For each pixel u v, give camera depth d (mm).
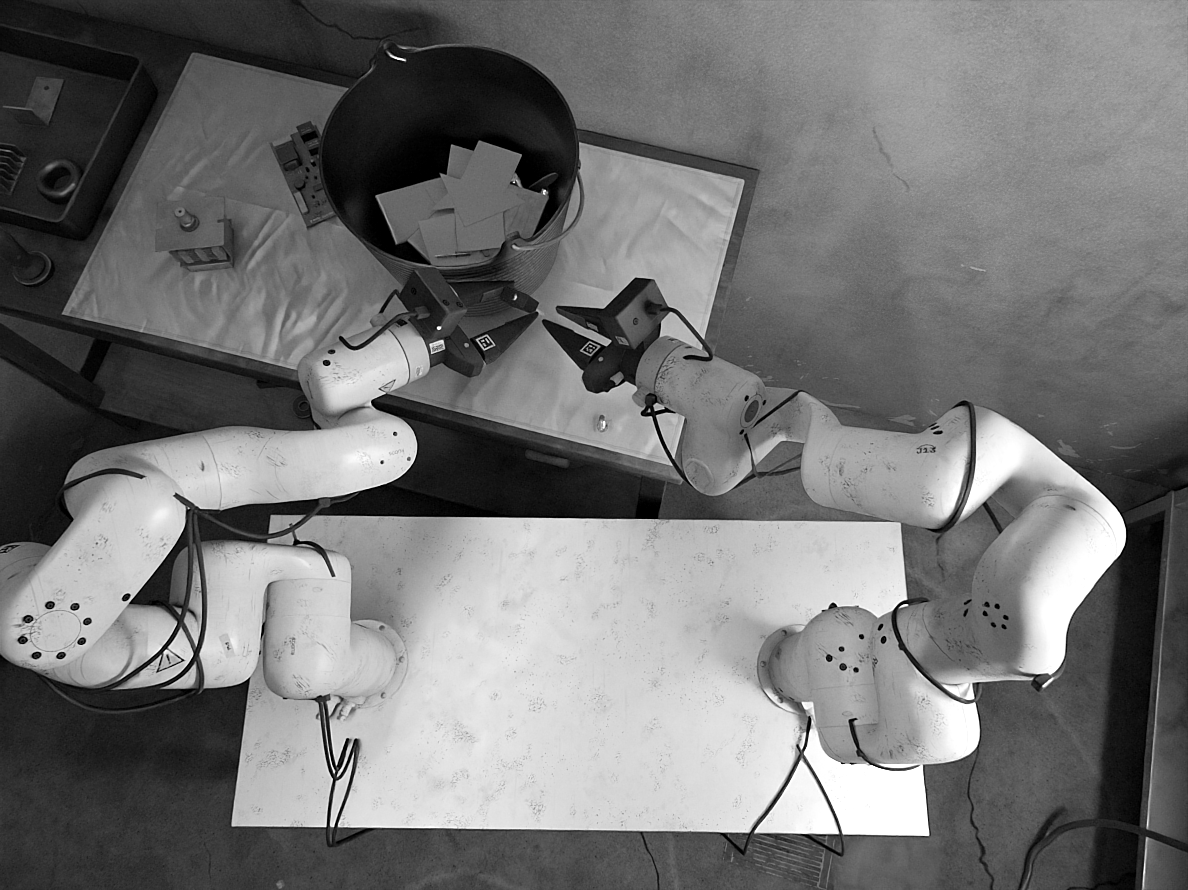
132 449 866
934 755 887
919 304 1644
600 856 1889
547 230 1118
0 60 1449
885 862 1884
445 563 1346
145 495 798
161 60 1454
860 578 1338
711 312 1320
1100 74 1060
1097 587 2056
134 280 1336
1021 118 1156
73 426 2109
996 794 1925
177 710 1979
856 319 1757
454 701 1286
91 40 1466
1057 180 1246
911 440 826
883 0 1042
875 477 829
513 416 1271
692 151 1397
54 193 1347
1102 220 1299
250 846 1897
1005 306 1576
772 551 1350
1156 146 1142
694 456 994
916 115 1199
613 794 1249
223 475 898
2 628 748
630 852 1891
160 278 1337
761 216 1513
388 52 1162
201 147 1405
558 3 1180
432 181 1316
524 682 1294
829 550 1351
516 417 1271
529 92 1212
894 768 948
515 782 1254
